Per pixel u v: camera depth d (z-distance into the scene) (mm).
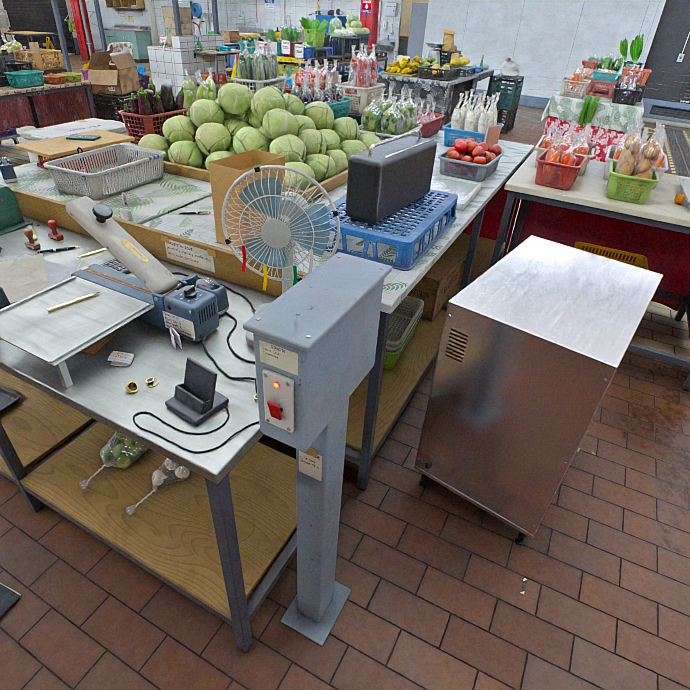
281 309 805
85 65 8832
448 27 10418
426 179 1786
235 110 2321
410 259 1546
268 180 989
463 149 2431
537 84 10178
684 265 3002
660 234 2971
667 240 2967
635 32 8971
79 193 1969
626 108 5080
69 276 1429
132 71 5249
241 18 15840
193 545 1475
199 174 2205
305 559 1302
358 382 1028
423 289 2527
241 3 15699
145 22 13912
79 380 1073
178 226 1763
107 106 5401
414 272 1546
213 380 973
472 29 10225
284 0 14979
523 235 3396
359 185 1533
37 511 1747
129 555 1456
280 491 1657
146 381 1070
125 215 1780
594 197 2314
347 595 1556
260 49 6950
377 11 10093
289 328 759
